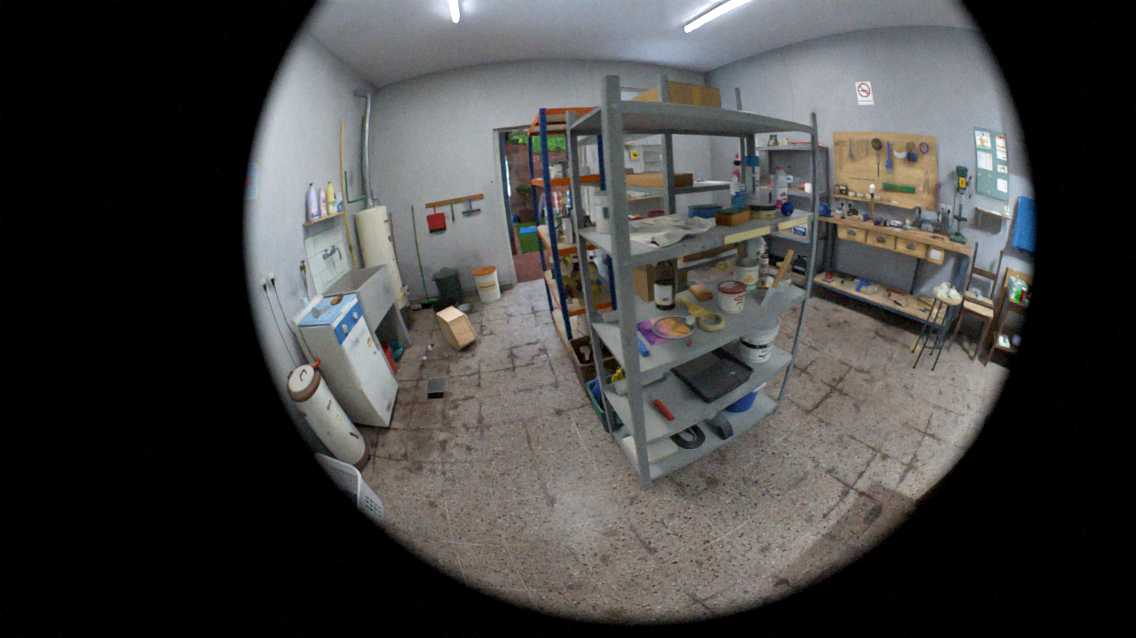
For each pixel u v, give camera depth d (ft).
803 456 3.015
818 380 4.813
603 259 8.853
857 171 7.519
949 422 1.451
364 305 4.041
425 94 8.103
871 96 6.251
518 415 4.613
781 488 2.510
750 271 3.721
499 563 1.034
